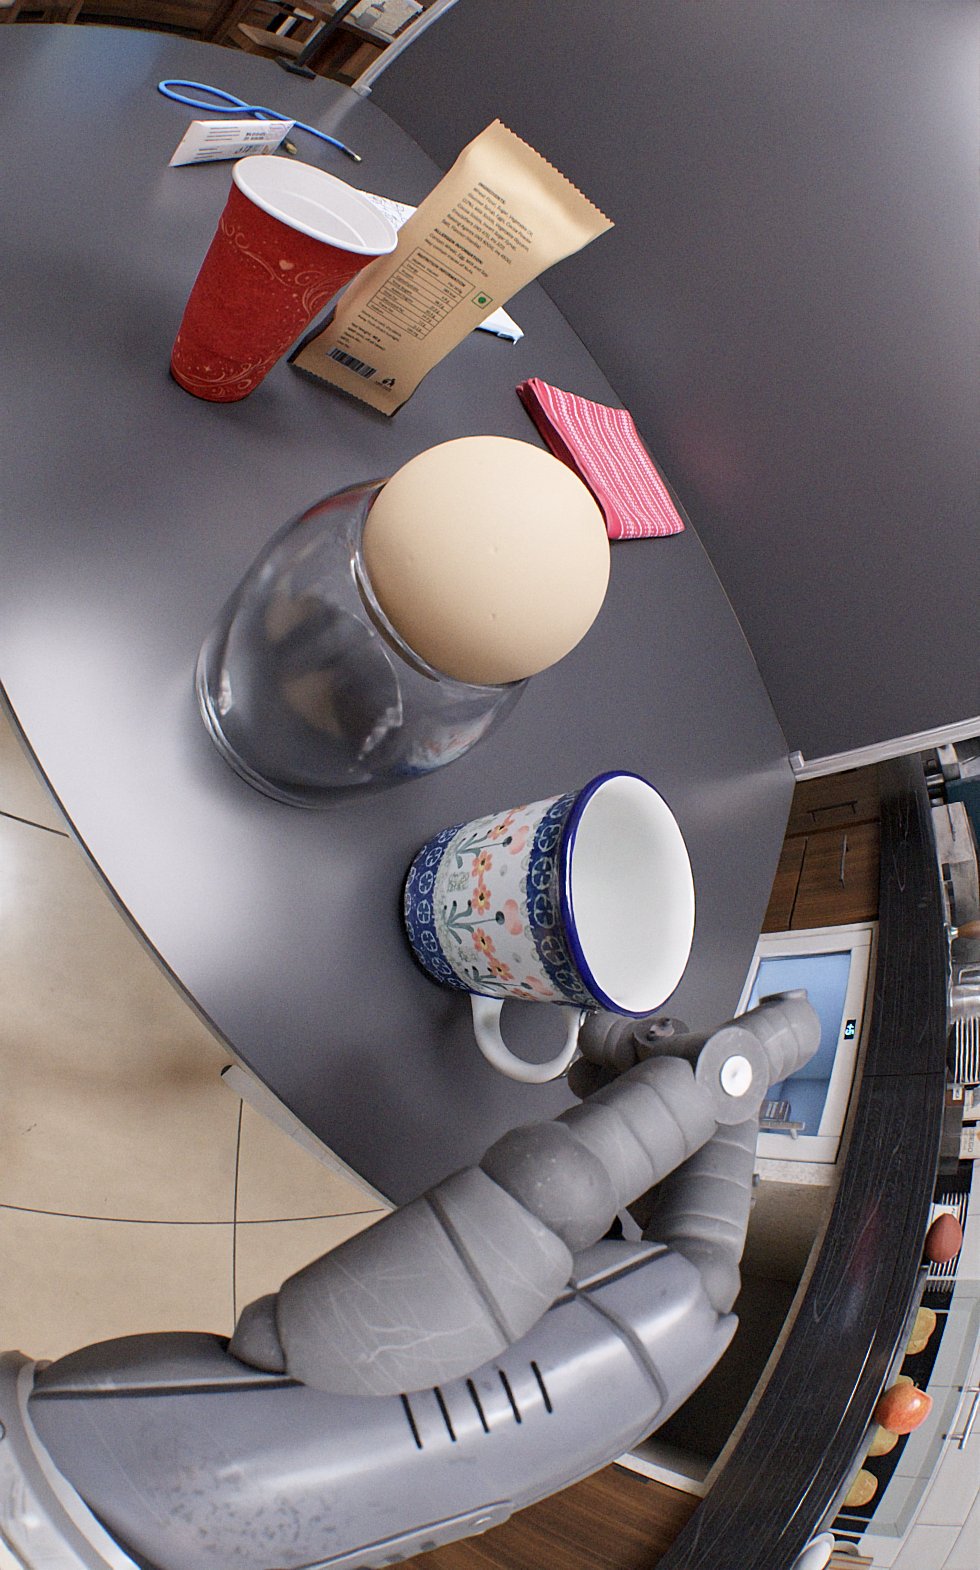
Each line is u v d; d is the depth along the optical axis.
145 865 0.160
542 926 0.162
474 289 0.196
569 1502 0.256
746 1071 0.076
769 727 0.683
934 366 0.369
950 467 0.423
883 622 0.571
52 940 0.618
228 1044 0.166
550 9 0.234
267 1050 0.174
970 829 1.085
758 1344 0.659
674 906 0.208
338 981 0.201
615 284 0.519
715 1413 0.548
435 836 0.231
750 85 0.240
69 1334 0.391
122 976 0.682
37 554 0.144
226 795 0.186
